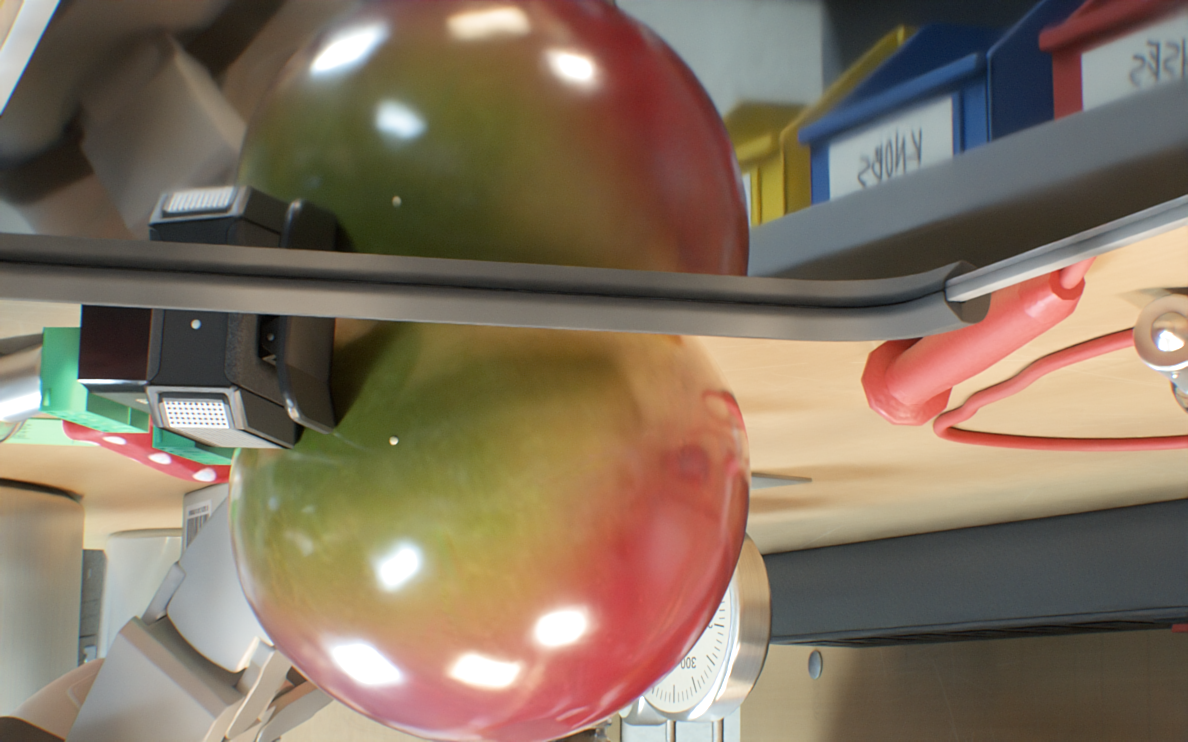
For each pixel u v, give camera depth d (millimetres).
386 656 383
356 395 379
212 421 363
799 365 637
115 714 515
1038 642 1121
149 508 1028
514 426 374
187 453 539
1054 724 1107
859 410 715
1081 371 639
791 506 981
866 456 820
